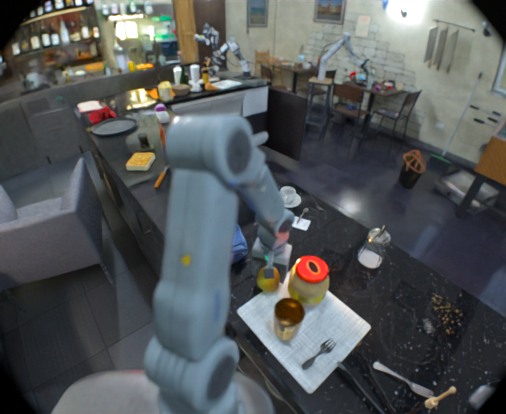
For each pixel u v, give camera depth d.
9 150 2.712
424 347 0.625
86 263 1.546
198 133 0.304
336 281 0.790
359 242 0.921
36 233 1.292
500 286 1.835
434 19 2.938
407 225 2.396
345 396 0.542
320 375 0.578
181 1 3.093
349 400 0.535
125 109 1.995
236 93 2.524
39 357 1.363
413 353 0.614
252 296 0.743
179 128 0.320
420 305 0.723
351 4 3.677
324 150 3.570
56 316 1.587
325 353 0.616
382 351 0.622
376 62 3.793
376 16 3.490
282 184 1.200
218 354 0.344
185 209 0.323
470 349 0.610
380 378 0.570
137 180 1.198
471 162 3.325
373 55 3.782
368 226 2.374
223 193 0.326
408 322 0.682
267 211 0.501
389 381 0.564
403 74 3.572
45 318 1.567
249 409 0.463
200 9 3.860
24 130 2.732
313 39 4.449
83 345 1.458
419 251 2.139
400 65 3.549
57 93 2.794
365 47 3.820
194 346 0.319
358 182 2.955
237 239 0.879
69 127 3.074
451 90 3.176
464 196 2.373
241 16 4.409
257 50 5.002
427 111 3.536
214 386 0.342
